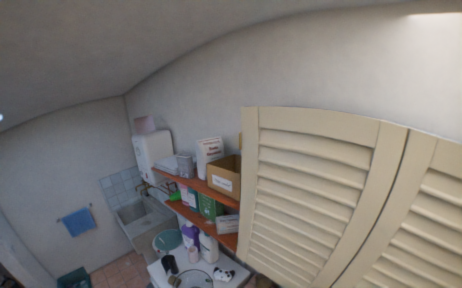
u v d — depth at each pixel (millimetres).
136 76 1071
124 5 246
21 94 518
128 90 1542
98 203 1993
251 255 588
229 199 649
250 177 449
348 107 339
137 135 1187
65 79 647
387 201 176
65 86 756
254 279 1042
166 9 309
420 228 120
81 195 1806
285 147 329
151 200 2170
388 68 172
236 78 620
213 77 710
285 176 365
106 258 2313
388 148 151
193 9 324
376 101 253
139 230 1689
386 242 187
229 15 362
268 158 383
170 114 1143
